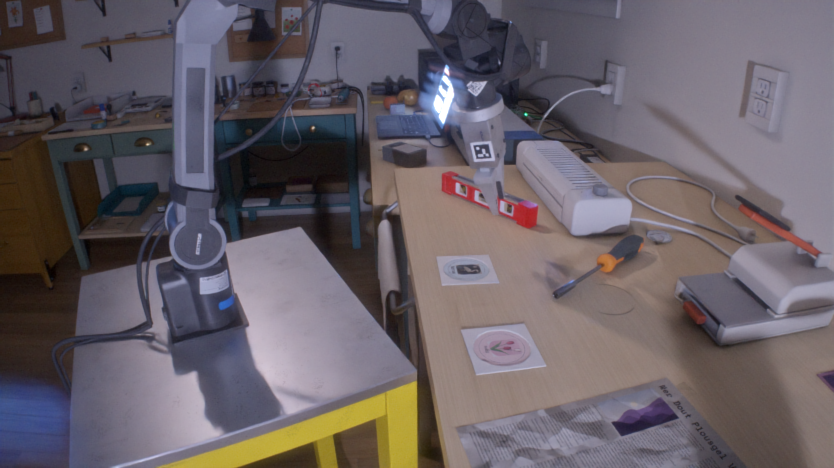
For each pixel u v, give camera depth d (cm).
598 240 85.0
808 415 46.3
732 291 63.5
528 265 77.5
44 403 156.7
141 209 260.5
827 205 73.4
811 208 77.3
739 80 94.2
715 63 101.5
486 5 269.0
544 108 215.4
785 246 65.7
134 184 288.9
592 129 169.3
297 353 55.9
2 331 192.0
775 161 85.9
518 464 44.3
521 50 66.5
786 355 55.7
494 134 69.5
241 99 255.4
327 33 266.6
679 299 67.3
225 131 234.9
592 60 164.7
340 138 243.3
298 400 49.3
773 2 80.8
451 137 167.7
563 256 80.0
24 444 138.3
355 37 269.2
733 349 57.7
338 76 264.0
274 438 47.9
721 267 76.1
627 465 43.4
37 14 237.0
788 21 77.8
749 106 88.9
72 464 39.2
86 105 252.8
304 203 262.5
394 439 56.4
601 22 155.1
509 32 64.2
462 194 100.6
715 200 101.5
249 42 262.4
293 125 237.7
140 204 259.4
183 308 56.5
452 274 75.2
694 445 44.7
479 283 72.8
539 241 84.7
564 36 186.8
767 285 59.5
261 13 235.4
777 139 84.9
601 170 117.4
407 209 96.6
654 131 130.1
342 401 50.2
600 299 68.9
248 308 63.7
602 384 53.7
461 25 60.5
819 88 72.8
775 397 49.4
